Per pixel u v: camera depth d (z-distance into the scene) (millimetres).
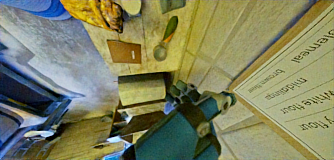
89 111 2251
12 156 1413
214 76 377
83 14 283
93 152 1947
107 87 1763
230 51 298
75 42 1083
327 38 136
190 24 510
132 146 74
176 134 68
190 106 85
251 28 238
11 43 965
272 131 223
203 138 90
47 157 1879
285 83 182
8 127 1014
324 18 136
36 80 1331
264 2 210
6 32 898
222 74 340
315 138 158
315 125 156
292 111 179
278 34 195
